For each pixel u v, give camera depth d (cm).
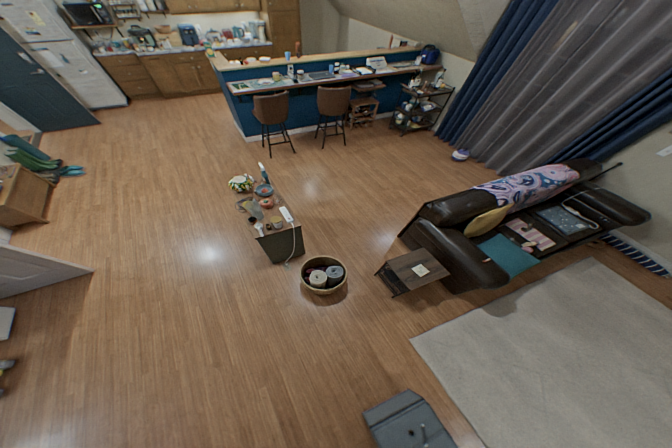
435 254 208.2
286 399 168.1
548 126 259.3
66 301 209.4
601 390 174.9
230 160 345.2
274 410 164.1
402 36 379.9
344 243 255.2
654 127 199.2
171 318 201.9
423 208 195.2
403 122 394.1
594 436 158.4
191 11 383.0
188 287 219.9
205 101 465.4
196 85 459.1
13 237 251.6
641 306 216.5
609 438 157.9
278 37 437.7
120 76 416.1
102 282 221.4
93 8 337.3
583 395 172.7
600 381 178.5
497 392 172.8
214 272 230.2
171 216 274.6
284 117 299.8
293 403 166.8
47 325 196.4
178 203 288.1
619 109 206.1
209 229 263.7
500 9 246.2
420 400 142.6
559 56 242.8
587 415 165.4
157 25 396.0
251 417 161.5
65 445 150.9
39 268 194.7
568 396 172.2
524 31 245.6
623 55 197.7
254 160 346.3
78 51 348.3
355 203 294.2
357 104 364.5
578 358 188.2
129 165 333.1
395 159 355.0
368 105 395.0
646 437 158.6
